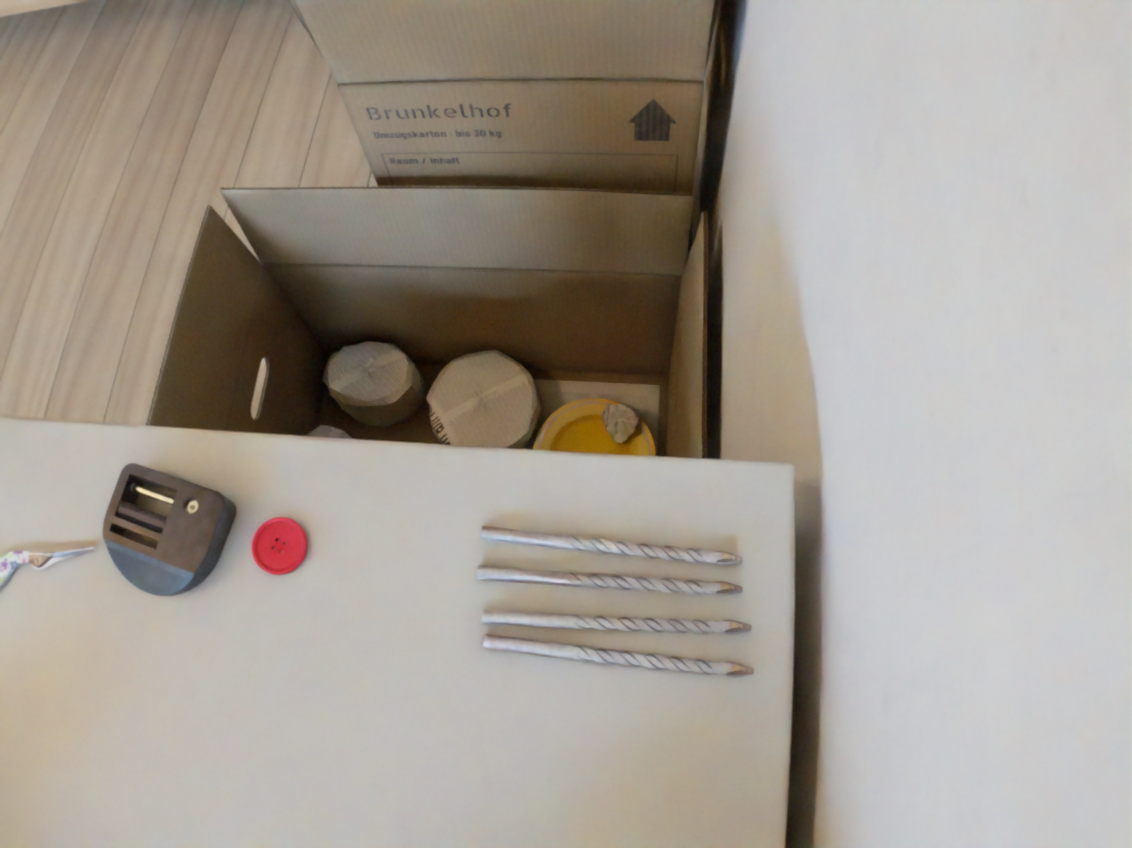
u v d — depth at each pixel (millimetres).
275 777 362
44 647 390
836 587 368
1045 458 176
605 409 1375
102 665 385
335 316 1340
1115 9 138
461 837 349
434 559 396
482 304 1266
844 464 370
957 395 235
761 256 667
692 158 989
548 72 869
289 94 1756
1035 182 183
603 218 1051
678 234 1065
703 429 900
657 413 1422
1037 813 156
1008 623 188
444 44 829
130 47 1871
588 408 1398
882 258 321
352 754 365
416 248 1138
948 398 243
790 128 538
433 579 393
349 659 381
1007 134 198
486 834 349
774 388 578
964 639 215
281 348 1285
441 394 1373
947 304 246
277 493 413
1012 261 198
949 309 244
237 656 384
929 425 259
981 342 218
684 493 400
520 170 1033
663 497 400
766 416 608
